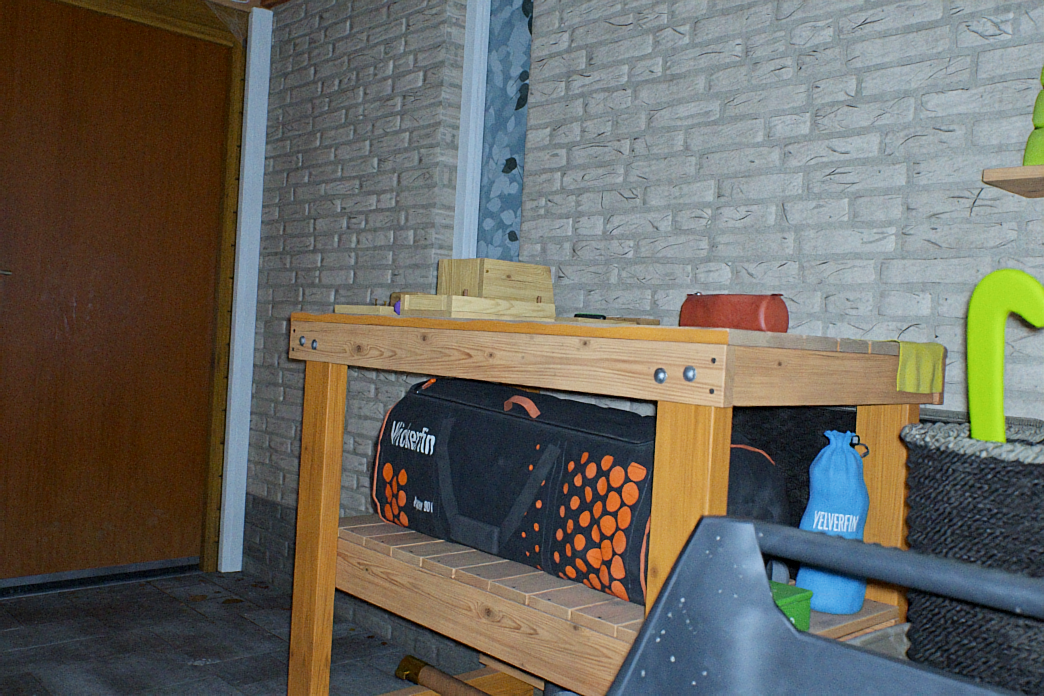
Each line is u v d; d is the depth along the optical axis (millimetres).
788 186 2020
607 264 2394
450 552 1865
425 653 2873
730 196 2127
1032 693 1033
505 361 1547
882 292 1859
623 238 2360
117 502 3502
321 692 2009
